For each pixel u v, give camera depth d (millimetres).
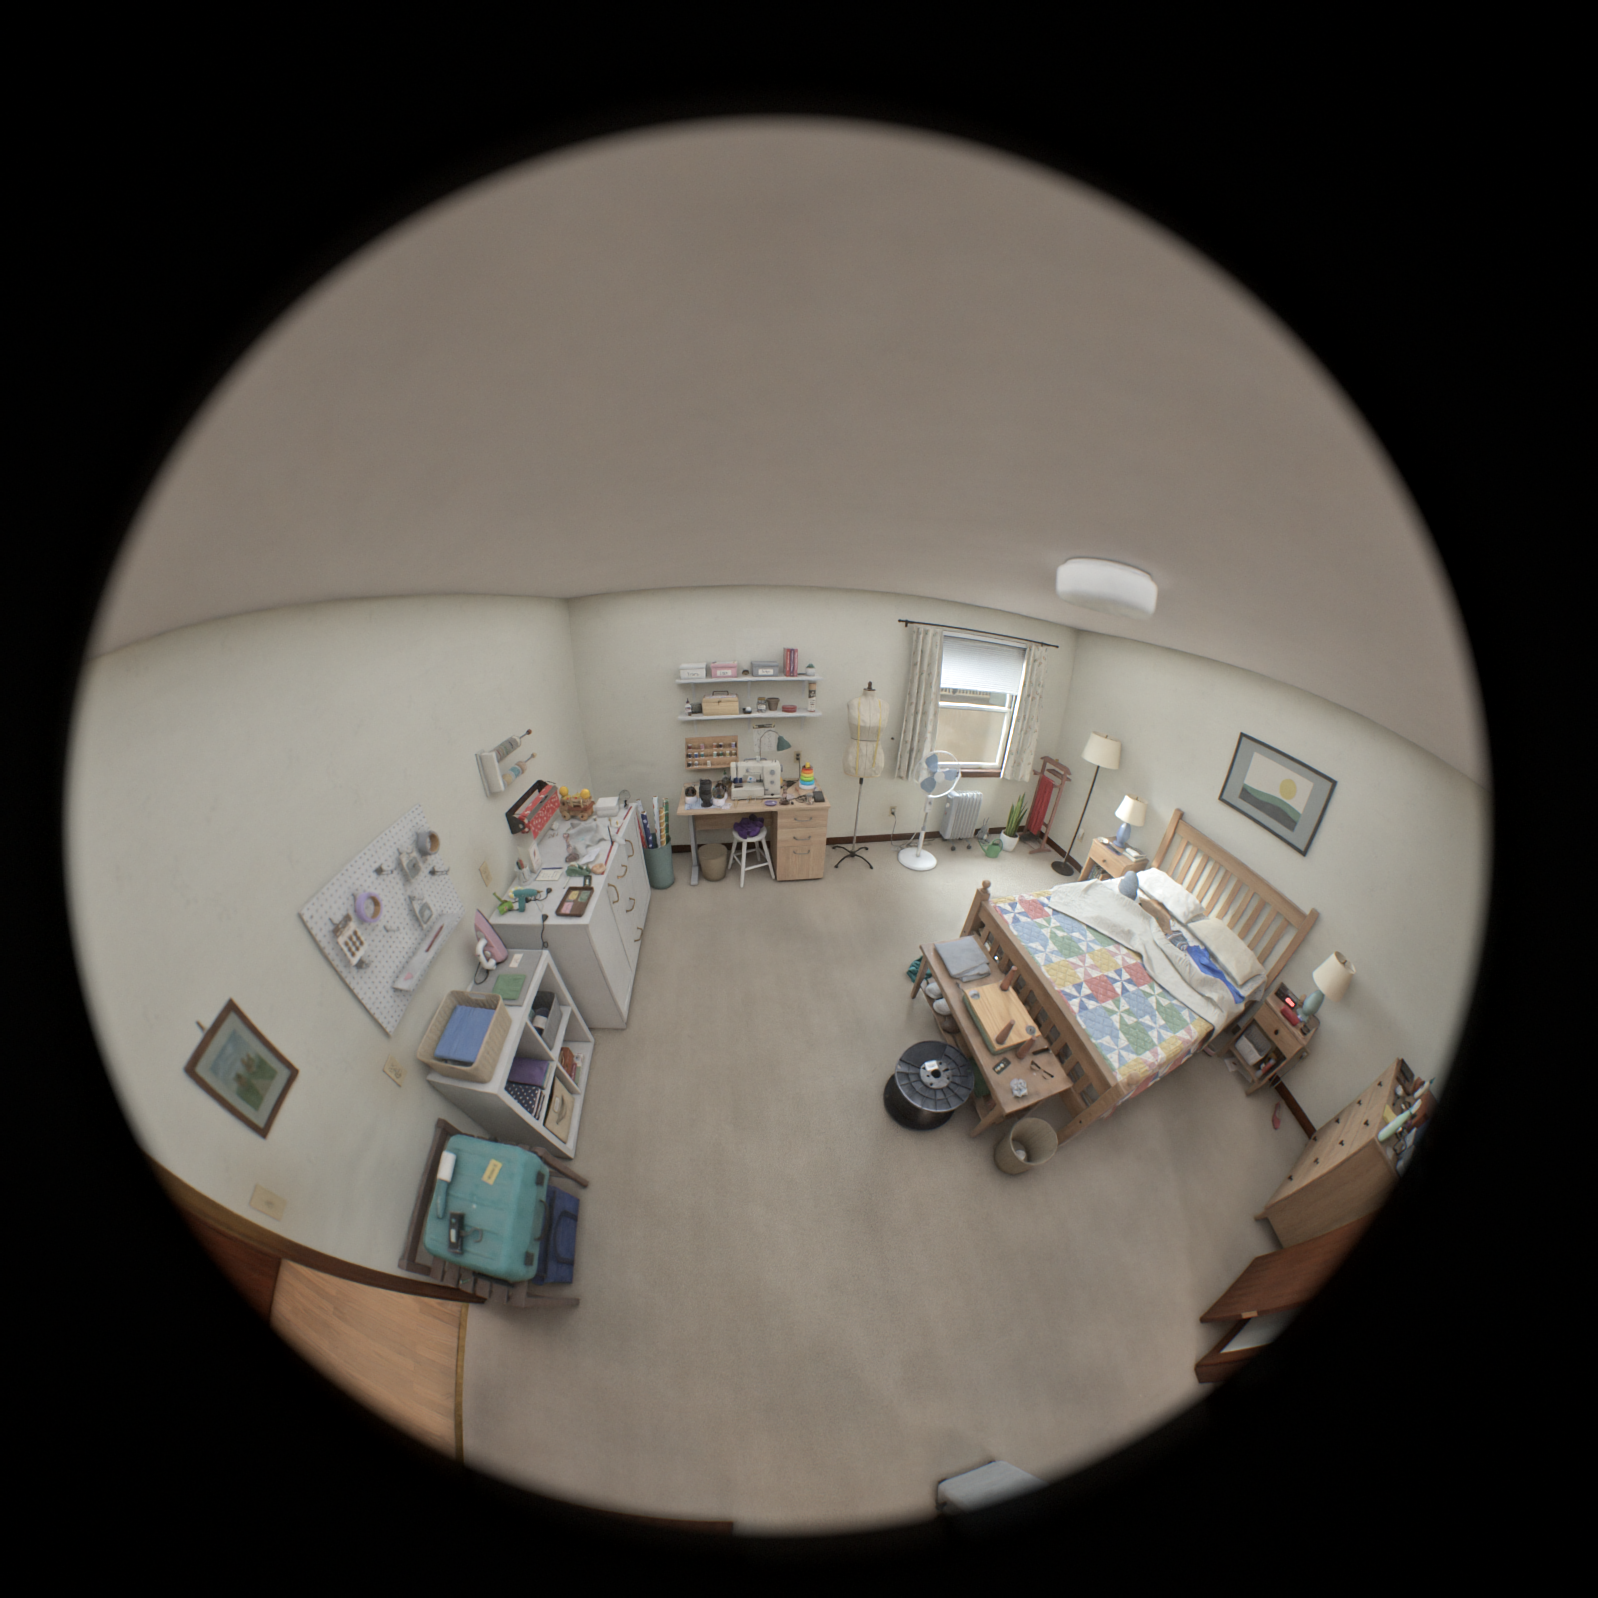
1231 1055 1437
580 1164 1385
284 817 581
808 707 3227
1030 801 4164
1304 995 1019
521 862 1901
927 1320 761
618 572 1707
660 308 141
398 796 1101
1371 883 656
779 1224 1227
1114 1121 1397
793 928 3002
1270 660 924
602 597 2702
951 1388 443
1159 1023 1342
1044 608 2191
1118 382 137
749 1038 2153
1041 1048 1522
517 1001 1375
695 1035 2154
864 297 133
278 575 312
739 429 394
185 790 252
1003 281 80
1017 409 250
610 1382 473
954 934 2903
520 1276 562
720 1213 1264
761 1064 2001
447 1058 1003
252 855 464
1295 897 1249
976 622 3126
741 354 221
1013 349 154
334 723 761
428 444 234
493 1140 916
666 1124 1649
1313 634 388
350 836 852
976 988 1825
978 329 143
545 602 2279
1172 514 333
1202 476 200
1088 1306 586
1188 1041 1193
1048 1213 1077
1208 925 1741
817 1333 765
